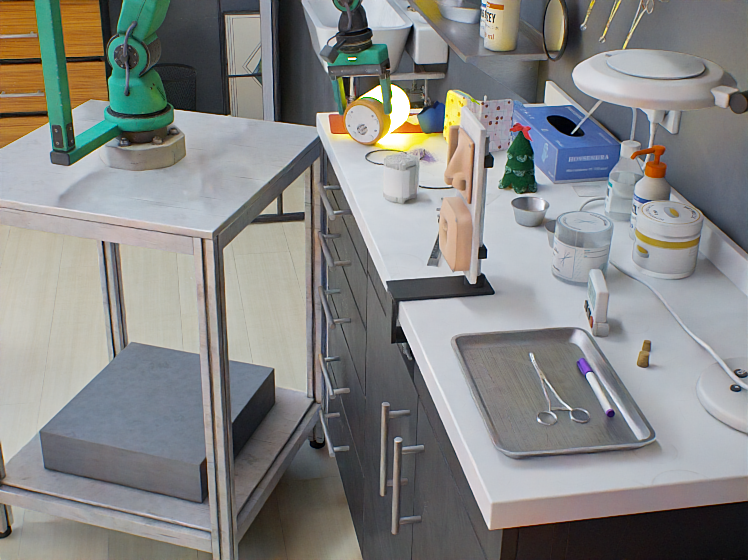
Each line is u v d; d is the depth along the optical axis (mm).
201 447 2360
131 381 2589
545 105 2412
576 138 2020
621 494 1209
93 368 3114
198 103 4966
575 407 1342
